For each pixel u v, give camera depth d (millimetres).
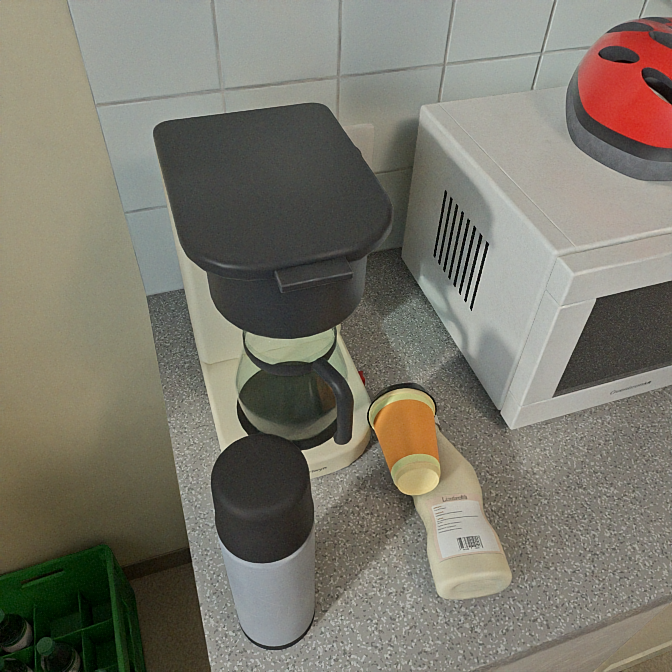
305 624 574
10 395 984
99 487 1230
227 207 525
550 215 634
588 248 602
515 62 849
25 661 1337
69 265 852
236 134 612
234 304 535
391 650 589
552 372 687
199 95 740
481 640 598
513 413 737
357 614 612
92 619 1444
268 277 483
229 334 752
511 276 676
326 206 530
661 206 651
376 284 959
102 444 1141
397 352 860
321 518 682
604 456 749
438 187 801
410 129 870
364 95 811
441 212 808
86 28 652
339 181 558
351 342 870
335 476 720
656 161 662
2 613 1258
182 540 1485
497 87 868
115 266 878
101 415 1085
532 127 766
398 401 678
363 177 564
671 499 711
